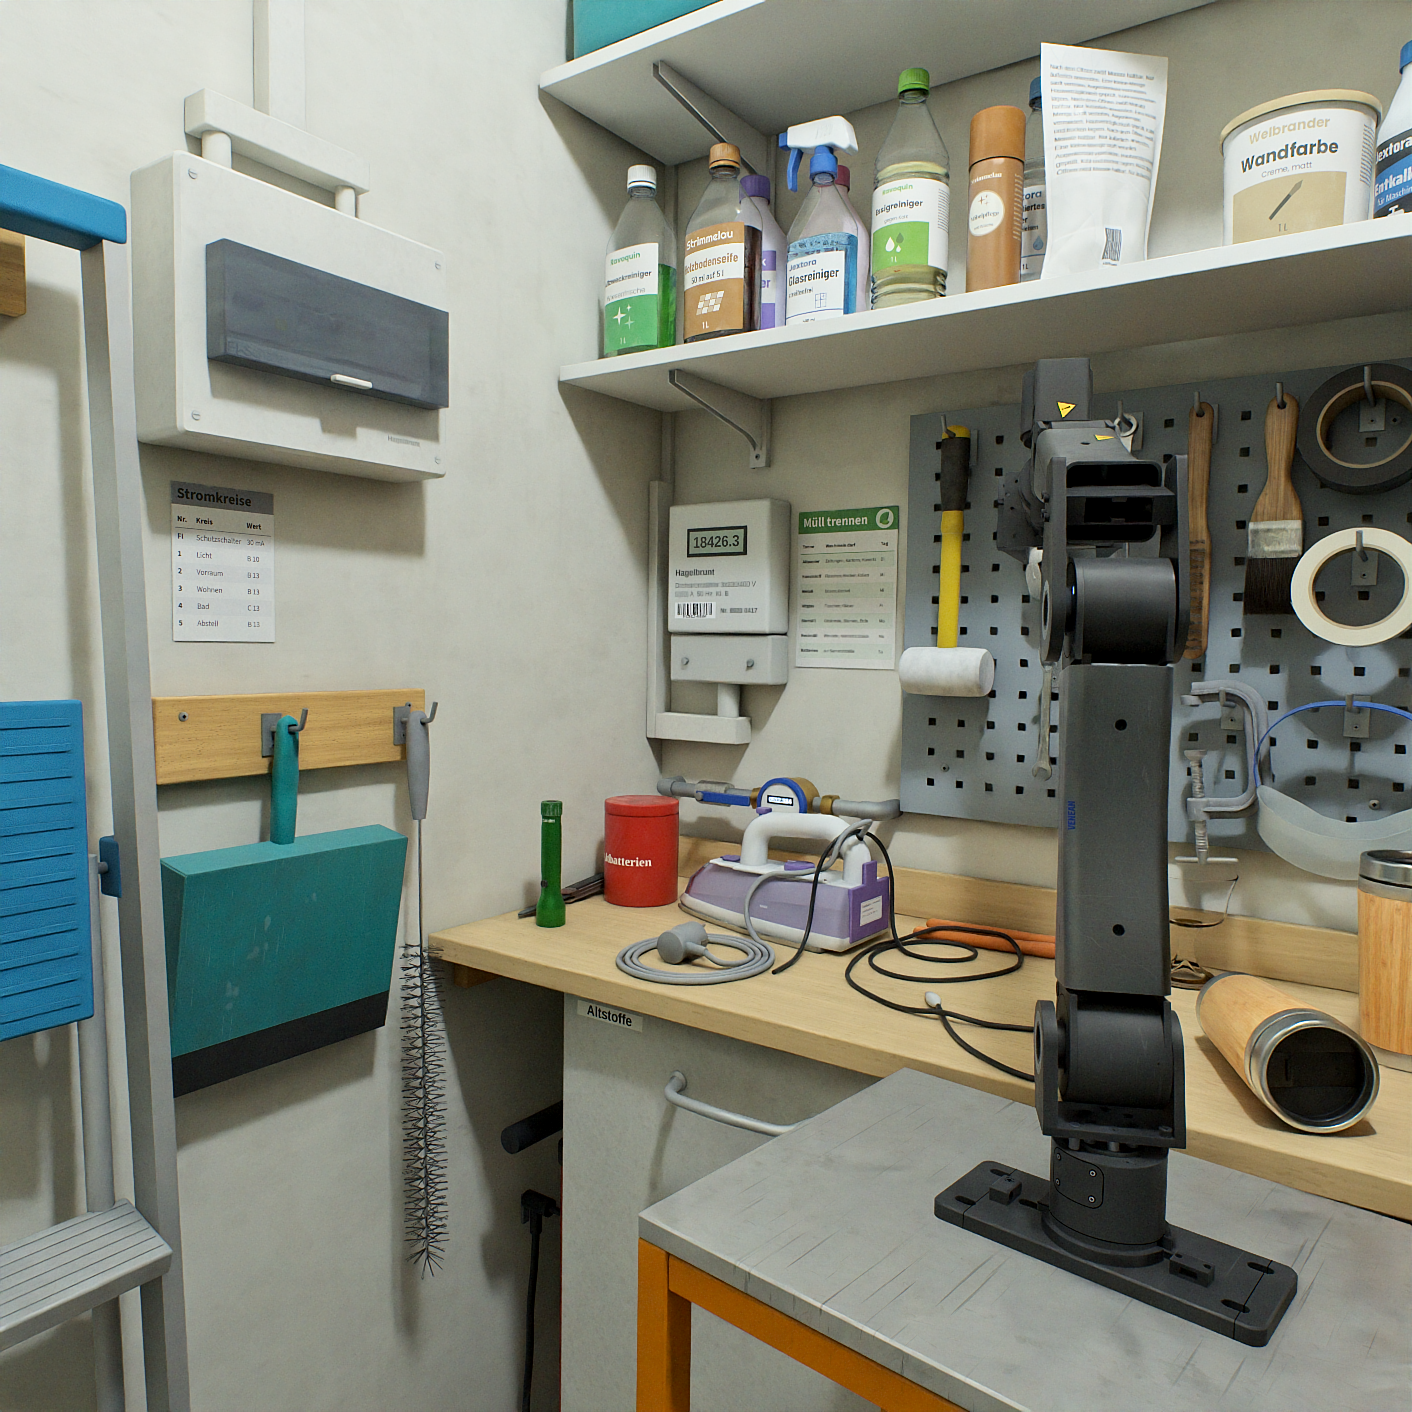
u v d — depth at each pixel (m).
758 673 1.465
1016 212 1.113
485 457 1.314
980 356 1.248
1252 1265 0.608
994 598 1.322
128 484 0.871
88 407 0.938
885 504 1.401
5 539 0.890
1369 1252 0.637
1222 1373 0.529
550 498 1.409
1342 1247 0.642
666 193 1.569
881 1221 0.663
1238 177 0.964
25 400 0.897
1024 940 1.254
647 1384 0.669
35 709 0.826
